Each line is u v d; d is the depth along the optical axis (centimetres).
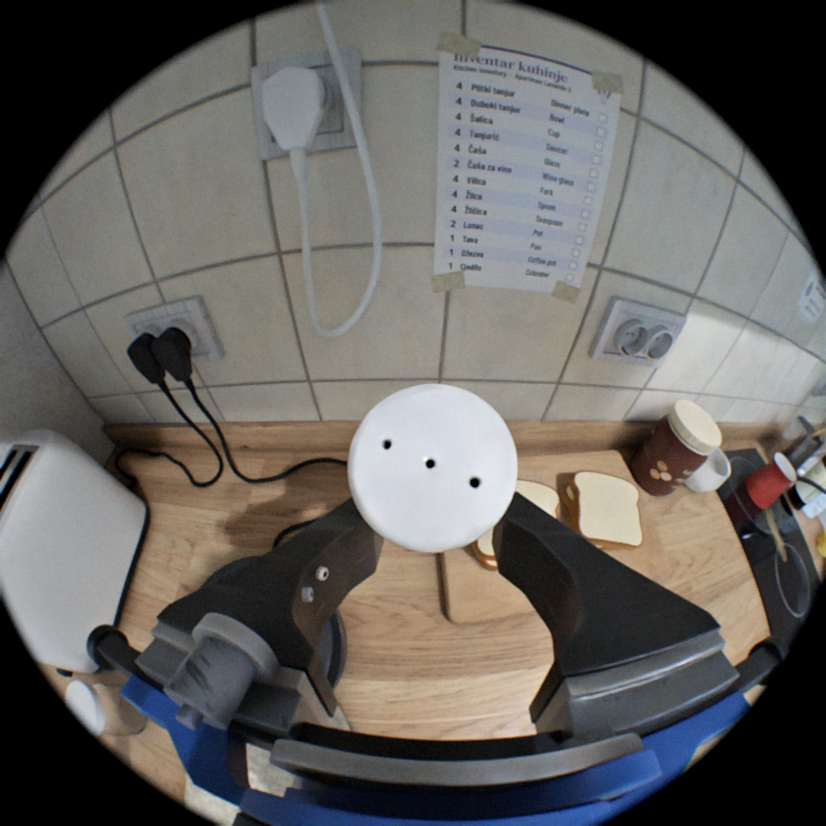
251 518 32.9
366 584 28.4
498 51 9.2
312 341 28.8
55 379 25.3
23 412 19.5
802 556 20.7
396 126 14.3
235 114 11.8
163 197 15.4
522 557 8.6
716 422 38.6
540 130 13.7
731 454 38.6
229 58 7.9
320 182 17.3
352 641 24.2
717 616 20.9
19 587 9.0
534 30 7.2
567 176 16.2
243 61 8.5
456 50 9.4
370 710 19.5
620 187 16.0
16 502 11.2
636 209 17.1
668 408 36.6
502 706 19.4
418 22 7.7
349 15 6.9
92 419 33.8
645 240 19.1
